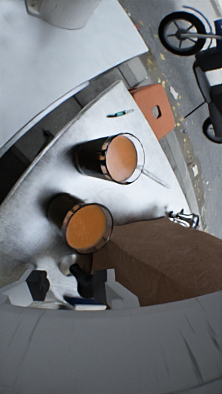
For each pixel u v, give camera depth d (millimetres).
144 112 595
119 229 334
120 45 308
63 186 258
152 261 217
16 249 233
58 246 281
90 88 736
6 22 147
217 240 314
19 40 182
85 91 727
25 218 232
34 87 242
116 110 276
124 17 276
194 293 152
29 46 199
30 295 93
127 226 359
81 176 274
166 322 50
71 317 56
